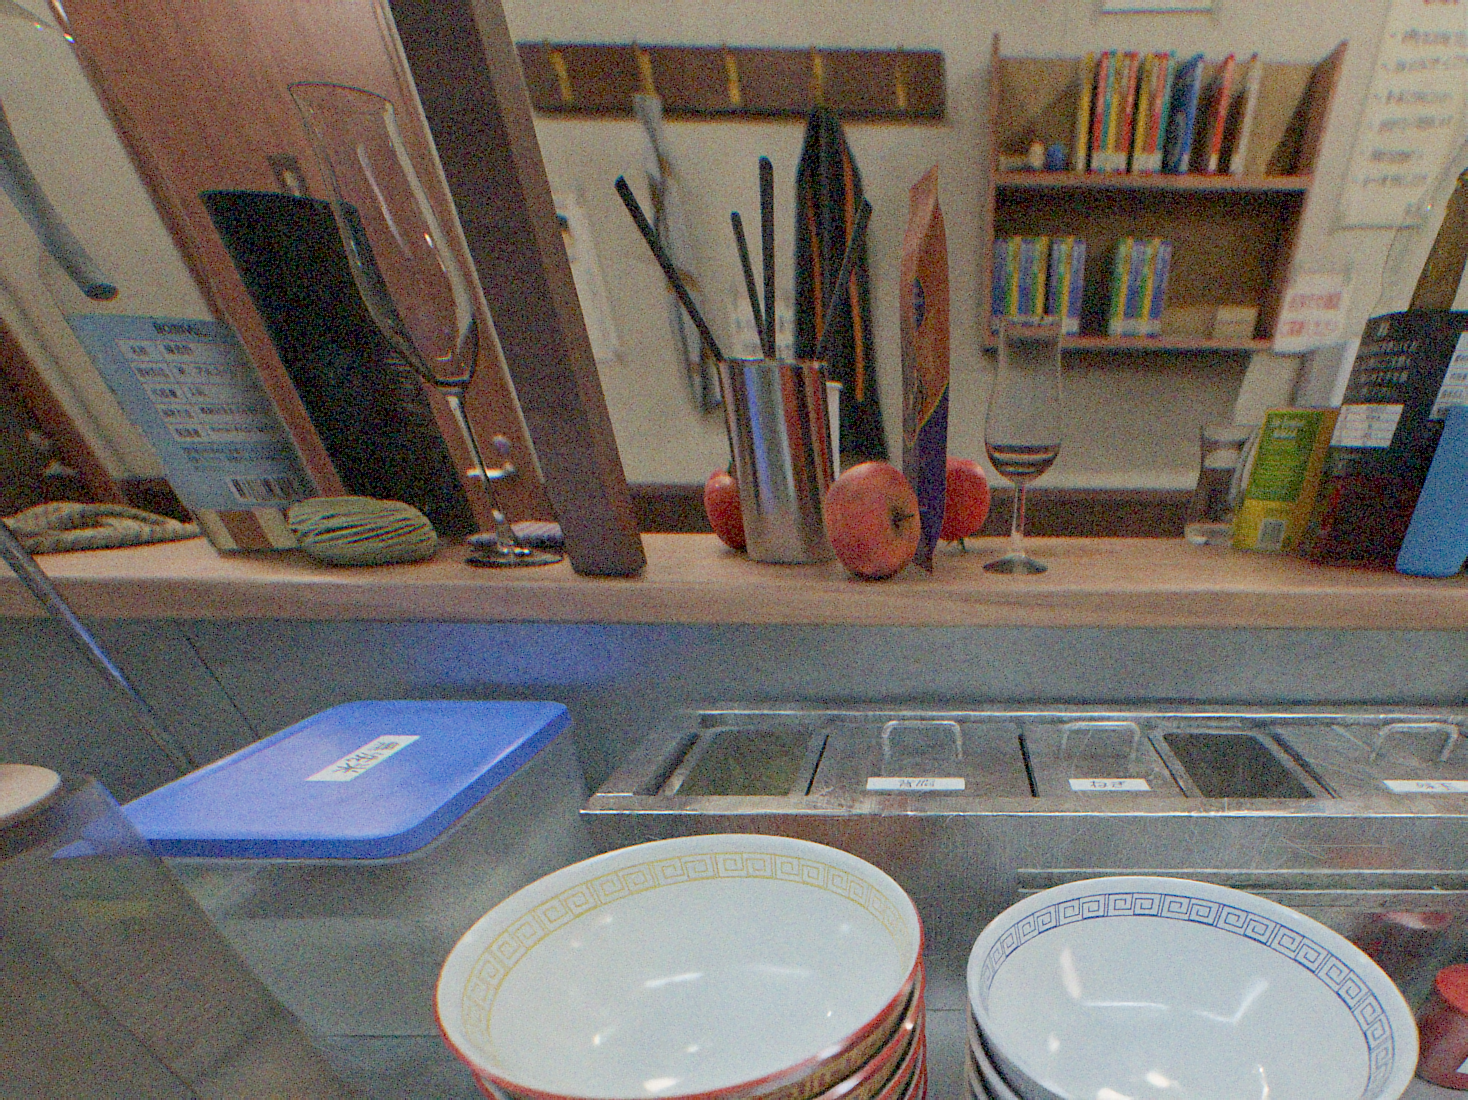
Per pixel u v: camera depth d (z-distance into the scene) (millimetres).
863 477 467
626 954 350
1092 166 1644
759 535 559
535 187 397
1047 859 440
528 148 390
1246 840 432
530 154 392
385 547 540
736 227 507
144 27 1565
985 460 2129
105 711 588
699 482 2160
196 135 1674
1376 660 569
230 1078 476
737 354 1952
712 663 566
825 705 568
